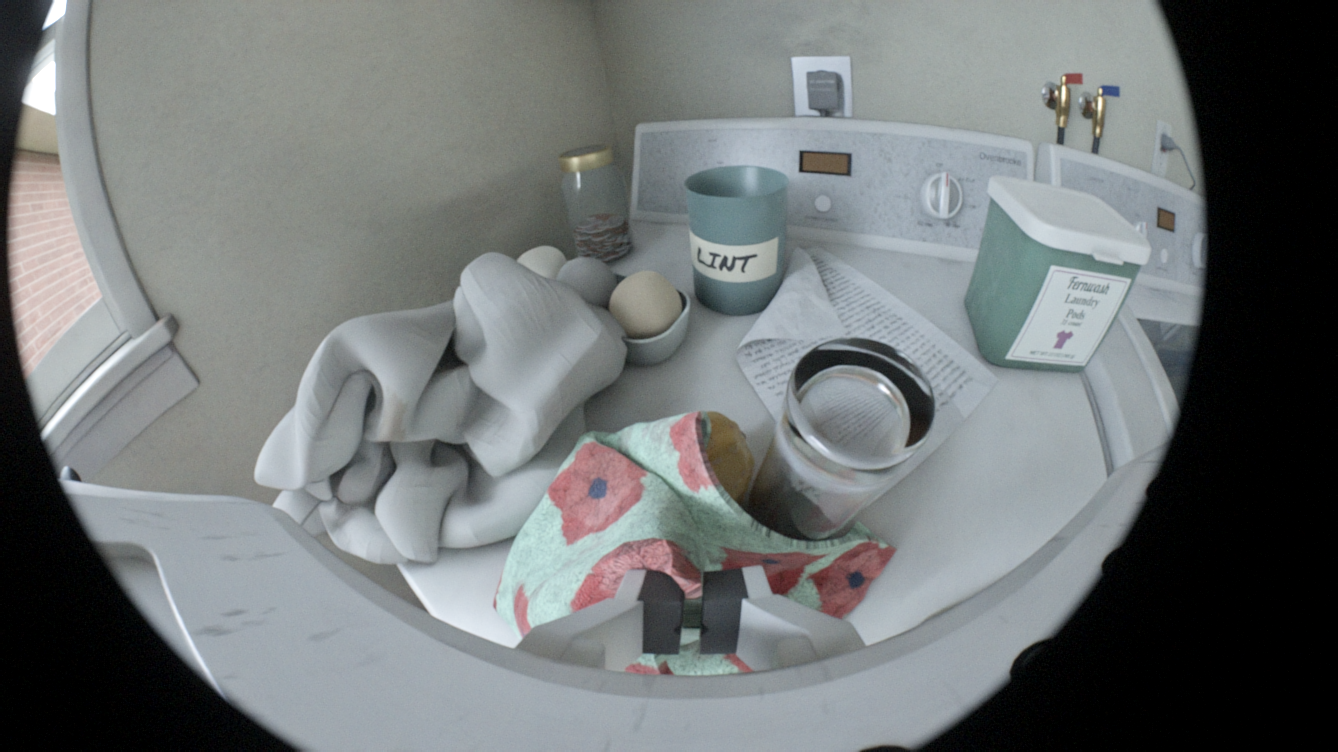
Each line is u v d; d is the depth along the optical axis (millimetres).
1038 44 168
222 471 177
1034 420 86
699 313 342
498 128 556
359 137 368
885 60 399
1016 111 256
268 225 279
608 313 292
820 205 407
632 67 715
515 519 147
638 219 605
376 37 352
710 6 545
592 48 716
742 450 138
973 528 64
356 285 388
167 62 116
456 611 104
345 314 375
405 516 134
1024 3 155
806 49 481
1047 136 218
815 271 328
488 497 176
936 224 304
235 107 217
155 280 142
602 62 751
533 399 175
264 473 116
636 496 122
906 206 331
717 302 329
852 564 89
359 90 353
